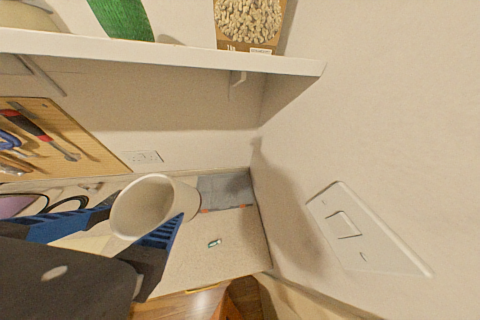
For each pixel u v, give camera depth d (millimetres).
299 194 219
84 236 397
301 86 197
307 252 205
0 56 215
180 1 221
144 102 341
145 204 168
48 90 278
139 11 168
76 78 279
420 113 80
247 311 793
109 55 111
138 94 324
